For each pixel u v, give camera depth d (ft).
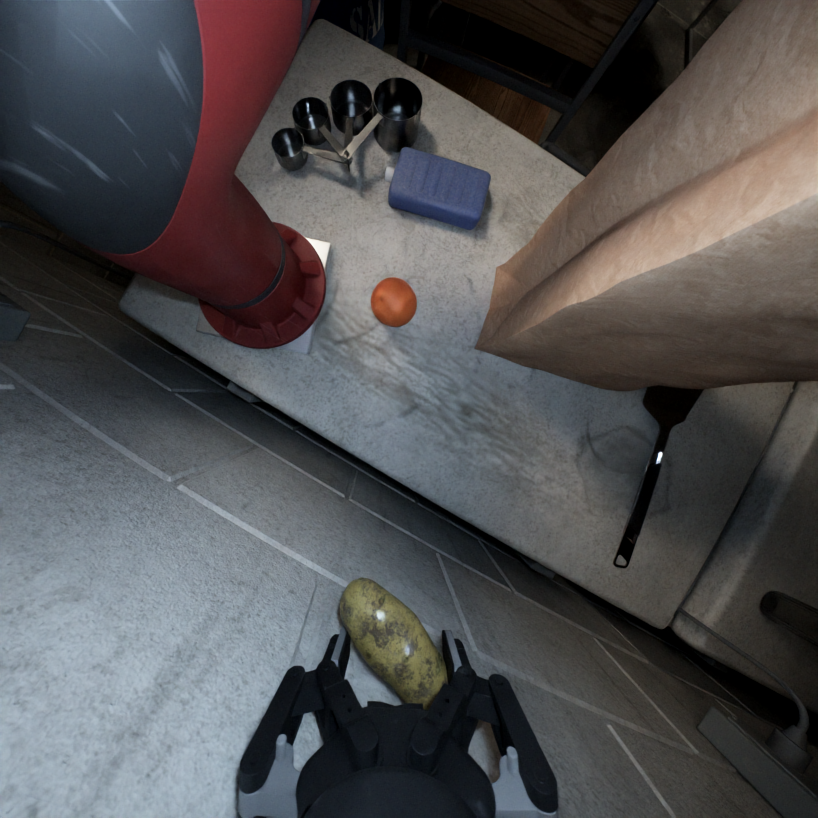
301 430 2.274
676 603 1.427
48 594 0.413
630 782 0.671
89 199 0.311
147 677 0.398
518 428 1.382
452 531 2.032
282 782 0.301
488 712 0.421
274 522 0.965
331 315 1.341
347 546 1.085
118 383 1.207
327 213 1.338
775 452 1.586
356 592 0.595
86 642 0.390
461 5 1.582
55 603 0.409
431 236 1.361
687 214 0.425
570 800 0.550
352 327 1.345
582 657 1.246
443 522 2.120
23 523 0.483
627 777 0.683
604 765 0.690
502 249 1.377
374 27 3.013
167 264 0.540
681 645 2.508
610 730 0.861
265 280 0.930
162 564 0.589
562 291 0.734
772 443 1.627
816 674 1.480
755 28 0.345
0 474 0.533
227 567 0.684
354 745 0.316
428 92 1.359
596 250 0.630
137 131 0.268
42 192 0.290
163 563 0.592
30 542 0.463
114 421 0.944
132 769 0.301
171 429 1.127
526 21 1.545
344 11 2.694
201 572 0.628
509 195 1.378
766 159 0.326
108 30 0.197
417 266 1.358
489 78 1.877
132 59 0.220
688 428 1.426
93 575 0.483
